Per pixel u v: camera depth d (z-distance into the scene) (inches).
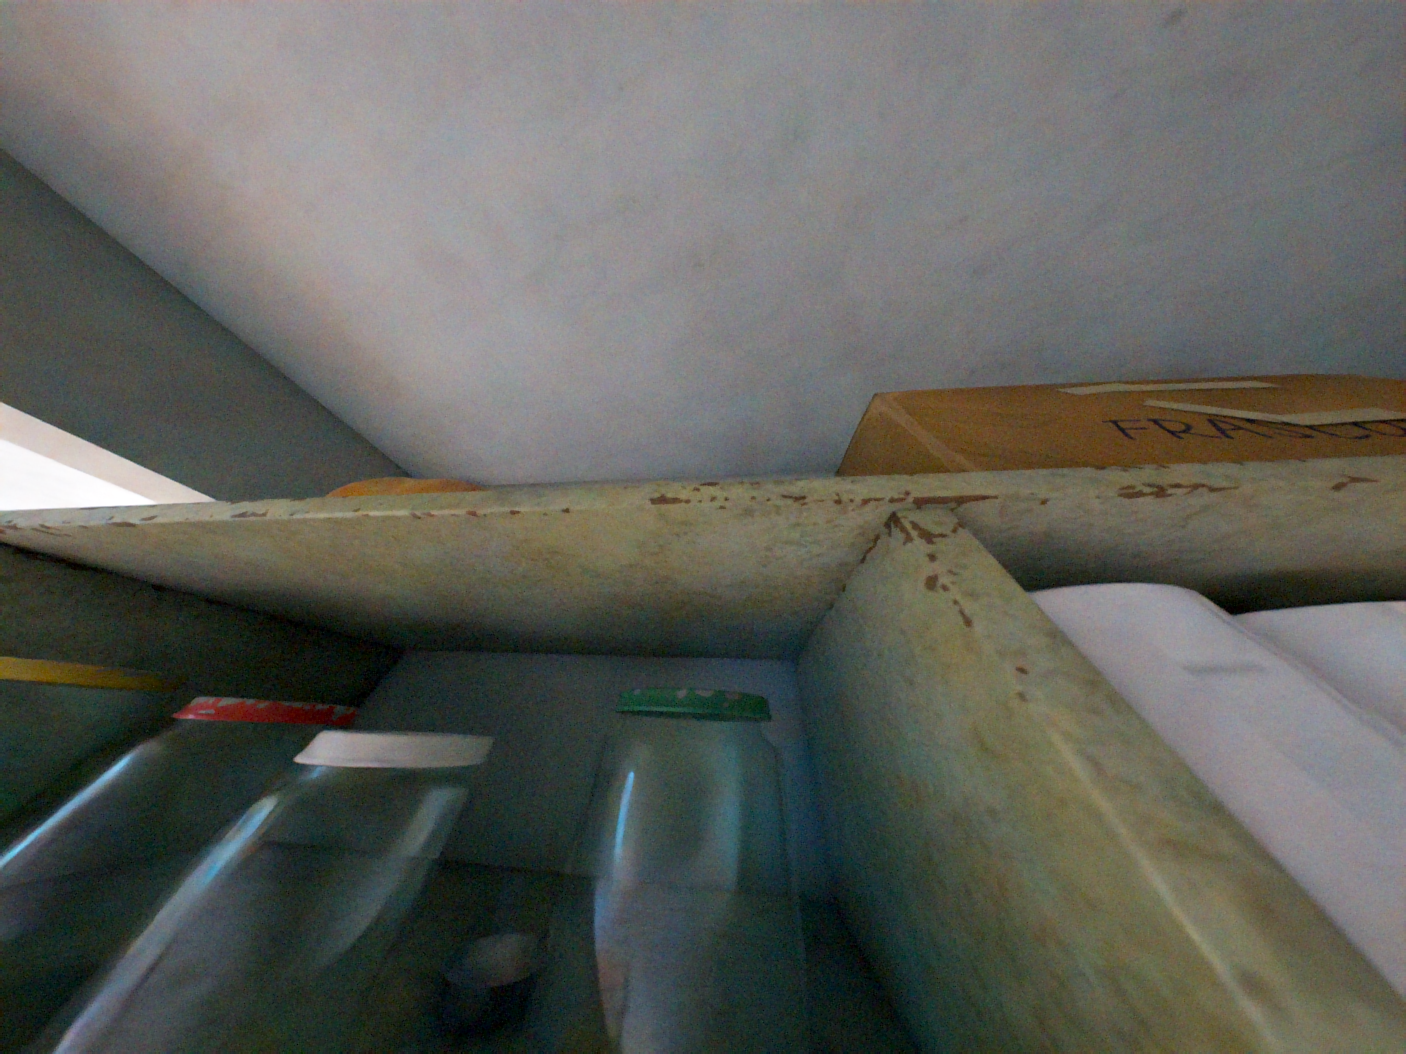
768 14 10.58
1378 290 15.89
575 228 15.31
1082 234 14.68
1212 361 19.04
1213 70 11.07
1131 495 4.57
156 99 12.64
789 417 23.67
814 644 10.63
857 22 10.63
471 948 5.58
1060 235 14.74
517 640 13.93
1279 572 6.18
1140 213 14.04
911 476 5.24
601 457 28.00
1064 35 10.66
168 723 9.93
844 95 11.83
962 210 14.21
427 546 6.89
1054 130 12.28
